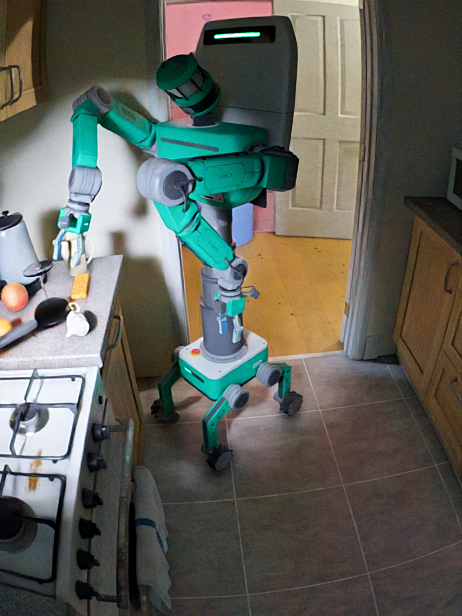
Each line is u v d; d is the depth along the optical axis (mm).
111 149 1614
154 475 1742
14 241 1127
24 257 1166
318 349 2404
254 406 2068
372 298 2118
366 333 2237
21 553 572
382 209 1841
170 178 911
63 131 1545
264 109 1246
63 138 1561
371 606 1162
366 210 1900
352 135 3080
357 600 1200
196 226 1030
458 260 1499
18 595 460
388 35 1395
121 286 1958
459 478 1589
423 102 1582
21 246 1150
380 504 1562
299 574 1335
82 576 606
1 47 893
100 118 1163
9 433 812
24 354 978
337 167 3253
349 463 1755
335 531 1481
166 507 1608
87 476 781
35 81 1270
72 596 523
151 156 1517
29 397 905
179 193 942
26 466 743
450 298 1586
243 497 1645
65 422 847
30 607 445
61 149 1585
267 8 5051
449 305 1598
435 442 1796
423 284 1828
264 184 1099
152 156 1512
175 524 1541
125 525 776
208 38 1293
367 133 1724
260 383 2199
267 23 1109
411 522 1464
